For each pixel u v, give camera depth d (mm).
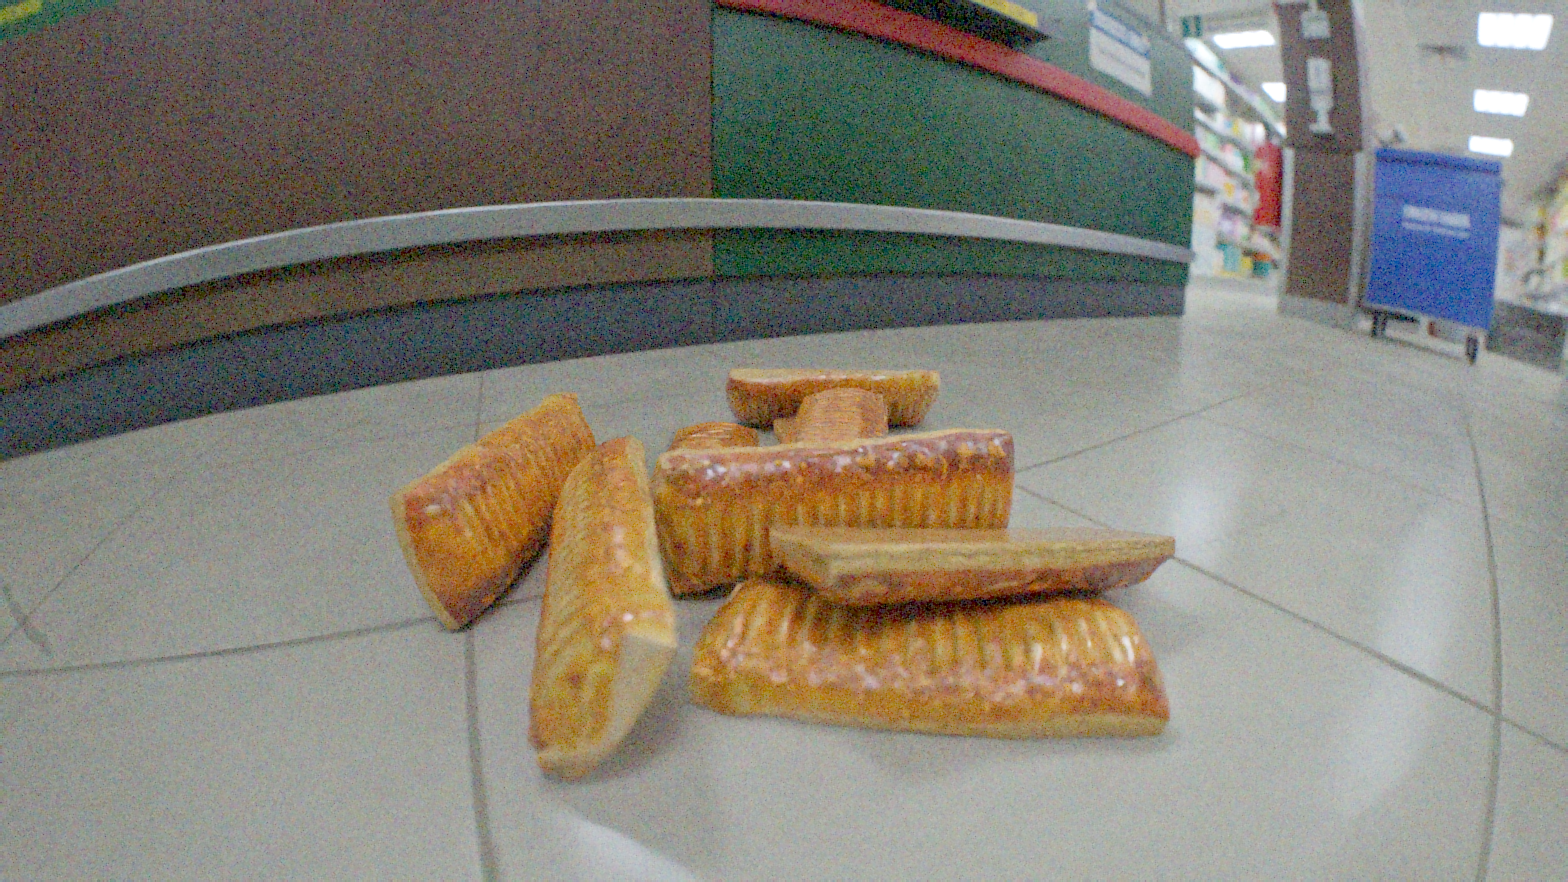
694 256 767
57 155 281
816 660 163
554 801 127
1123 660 148
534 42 580
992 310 1084
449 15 517
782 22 720
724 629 181
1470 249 1025
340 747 129
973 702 149
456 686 165
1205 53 3586
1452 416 474
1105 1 1024
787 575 223
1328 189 1710
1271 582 207
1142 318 1343
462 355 660
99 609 149
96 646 127
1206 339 1014
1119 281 1289
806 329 894
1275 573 213
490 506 207
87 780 73
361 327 585
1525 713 83
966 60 871
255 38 400
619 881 106
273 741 122
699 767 143
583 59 616
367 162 528
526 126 611
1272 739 126
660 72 667
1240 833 99
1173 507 290
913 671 158
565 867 108
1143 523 274
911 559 157
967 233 973
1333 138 1616
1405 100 3021
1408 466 323
